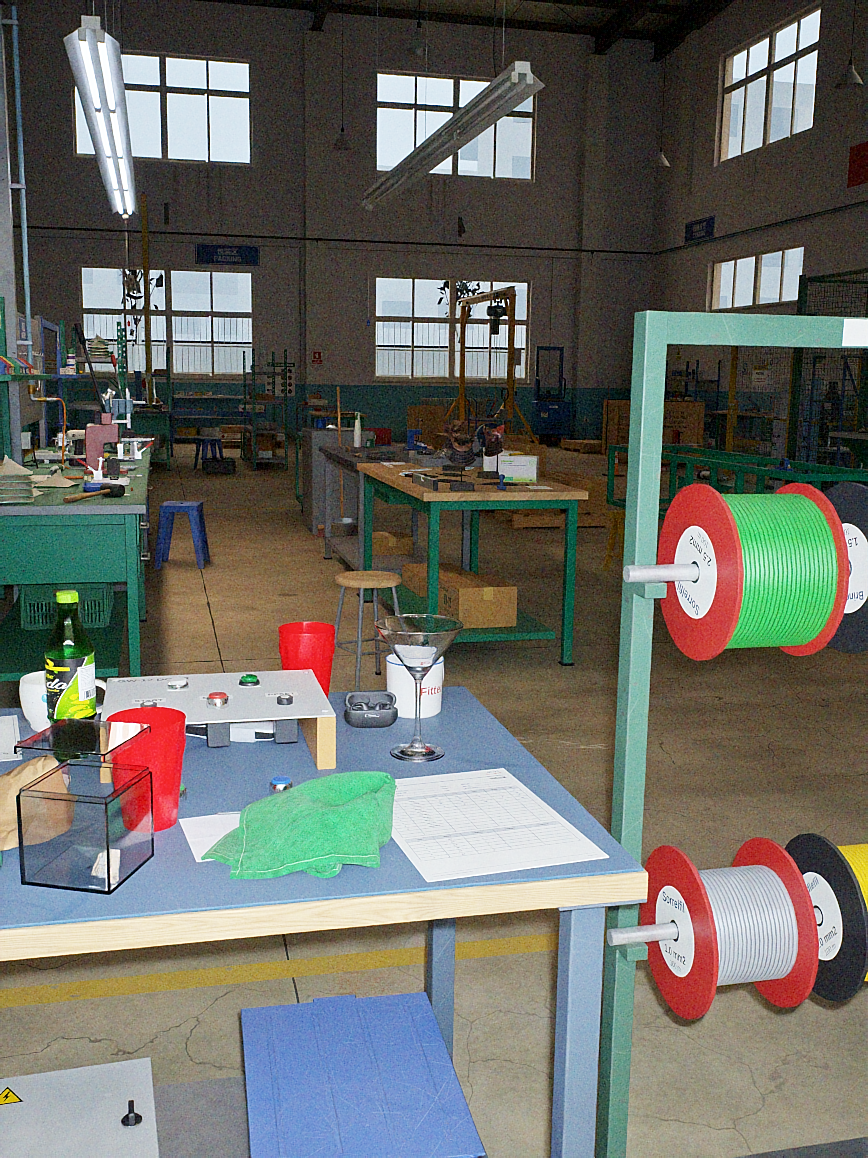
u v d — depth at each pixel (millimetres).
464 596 5456
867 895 1535
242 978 2598
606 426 19475
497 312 21155
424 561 7493
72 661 1470
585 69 24057
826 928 1584
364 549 6921
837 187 18257
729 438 12529
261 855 1199
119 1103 1611
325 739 1493
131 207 8925
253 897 1130
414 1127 1526
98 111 5530
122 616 5657
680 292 23807
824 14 18483
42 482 5153
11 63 21390
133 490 5070
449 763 1532
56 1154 1504
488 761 1542
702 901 1472
